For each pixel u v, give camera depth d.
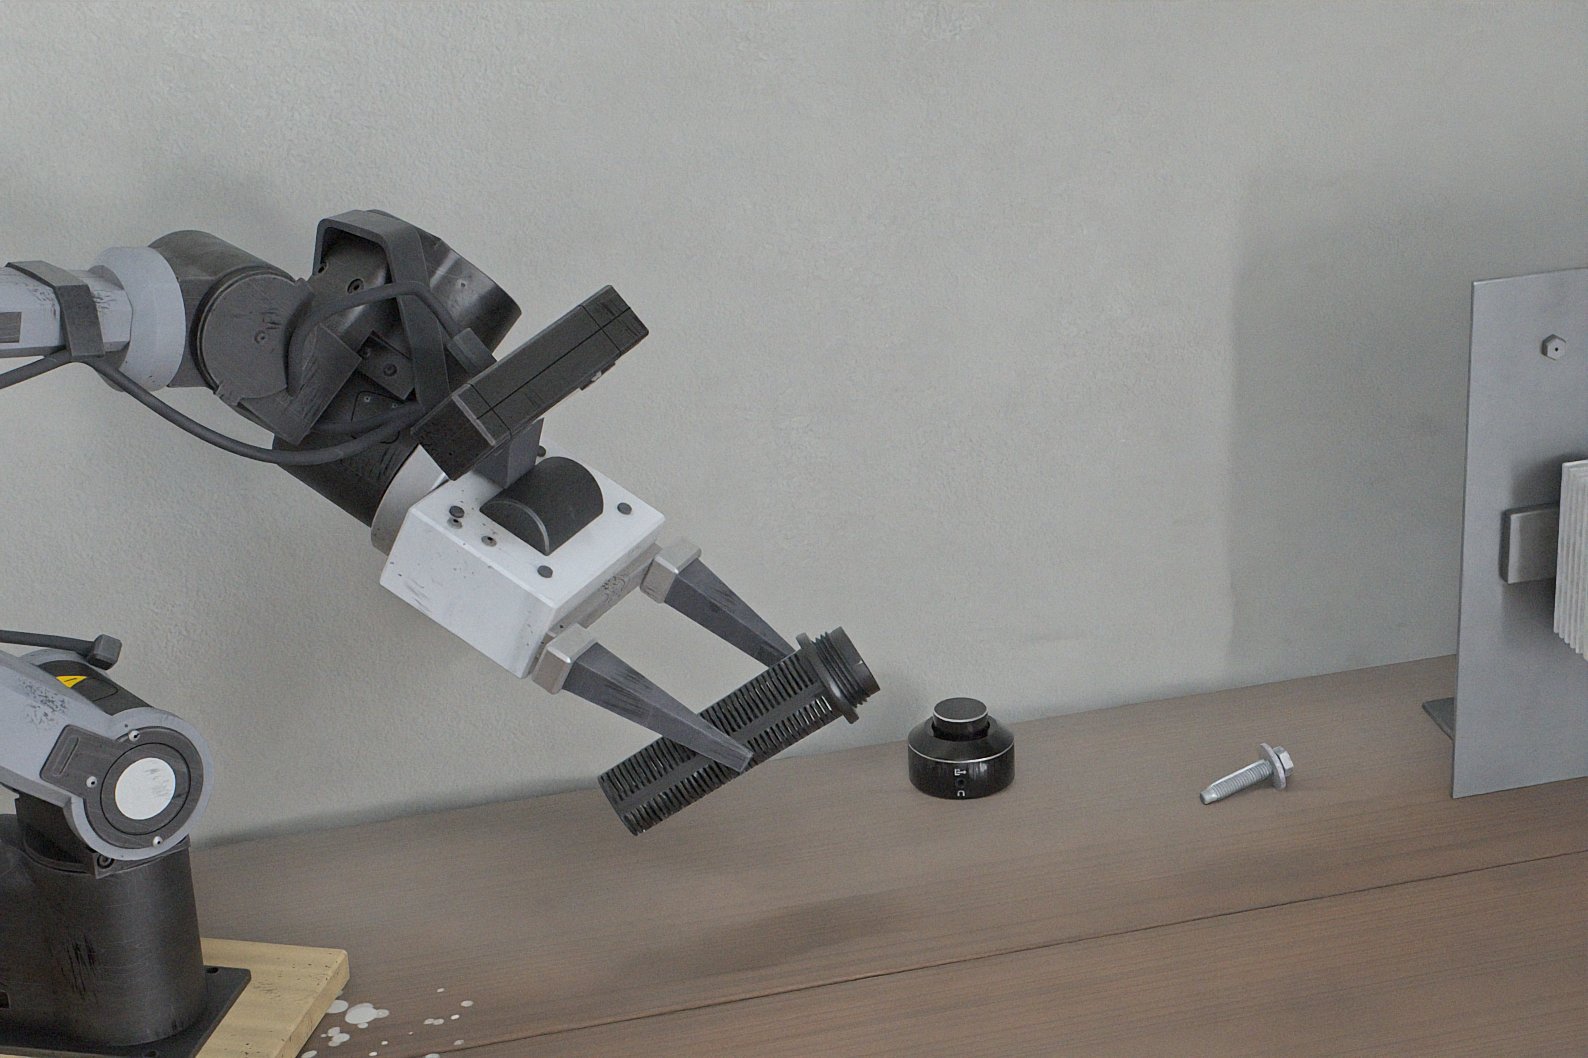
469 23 1.790
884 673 2.021
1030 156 1.922
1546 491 1.916
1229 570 2.069
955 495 1.990
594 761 1.982
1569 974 1.837
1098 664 2.065
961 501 1.993
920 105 1.889
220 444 1.608
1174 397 2.011
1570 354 1.886
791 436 1.942
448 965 1.815
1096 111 1.924
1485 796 1.982
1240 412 2.029
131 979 1.697
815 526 1.969
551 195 1.841
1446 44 1.978
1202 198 1.966
